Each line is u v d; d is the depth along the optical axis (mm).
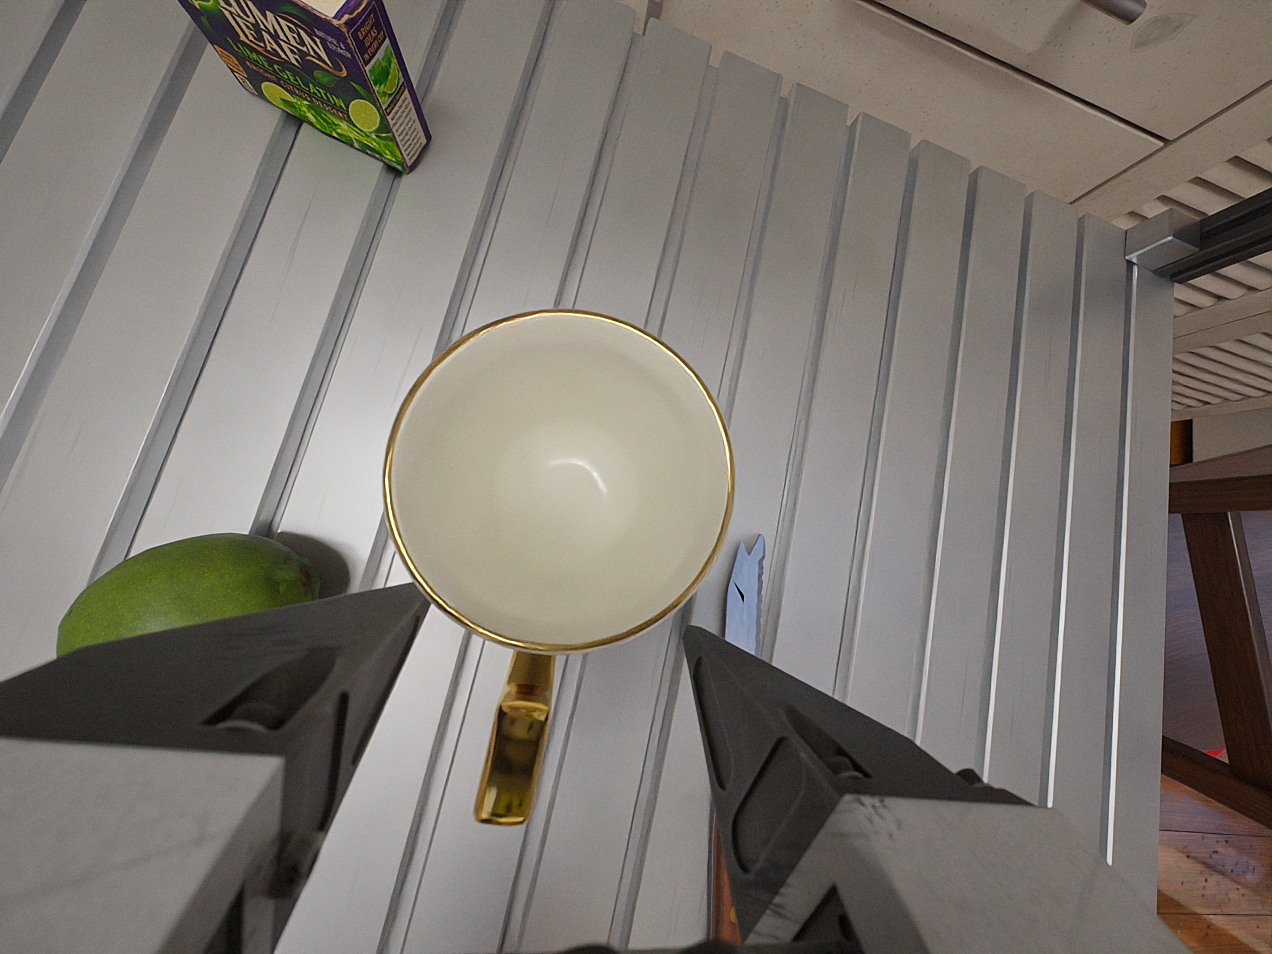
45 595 175
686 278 251
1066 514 294
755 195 267
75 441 182
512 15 246
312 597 168
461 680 214
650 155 255
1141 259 327
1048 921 52
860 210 283
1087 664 281
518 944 198
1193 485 519
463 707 213
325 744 56
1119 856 270
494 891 196
